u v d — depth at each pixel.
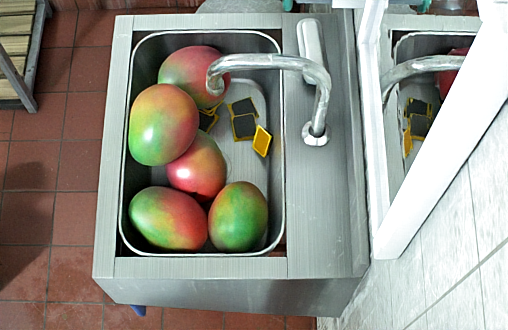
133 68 1.051
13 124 1.984
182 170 1.018
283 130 1.007
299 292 1.005
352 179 0.927
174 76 1.035
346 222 0.954
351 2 0.812
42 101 2.012
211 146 1.042
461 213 0.473
